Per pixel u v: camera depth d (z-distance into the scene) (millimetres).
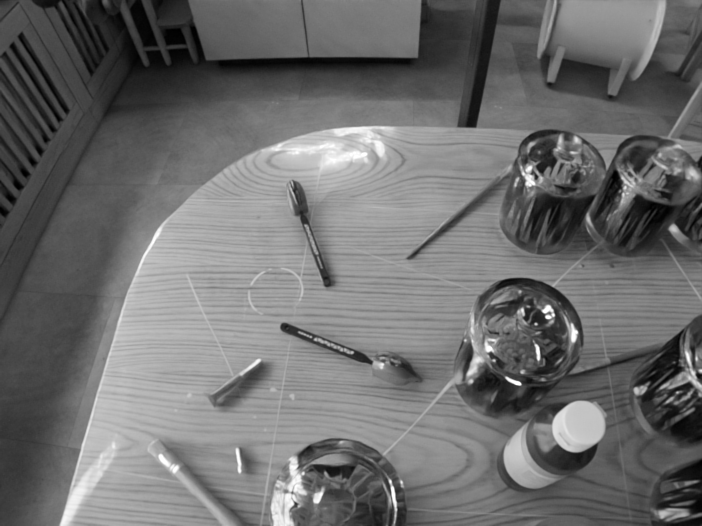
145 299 568
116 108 1967
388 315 544
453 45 2097
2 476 1151
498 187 641
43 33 1521
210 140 1813
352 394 496
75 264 1522
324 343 519
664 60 2017
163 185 1696
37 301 1449
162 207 1638
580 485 433
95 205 1662
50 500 1117
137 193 1682
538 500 428
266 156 691
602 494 426
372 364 506
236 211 637
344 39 1879
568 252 579
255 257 595
